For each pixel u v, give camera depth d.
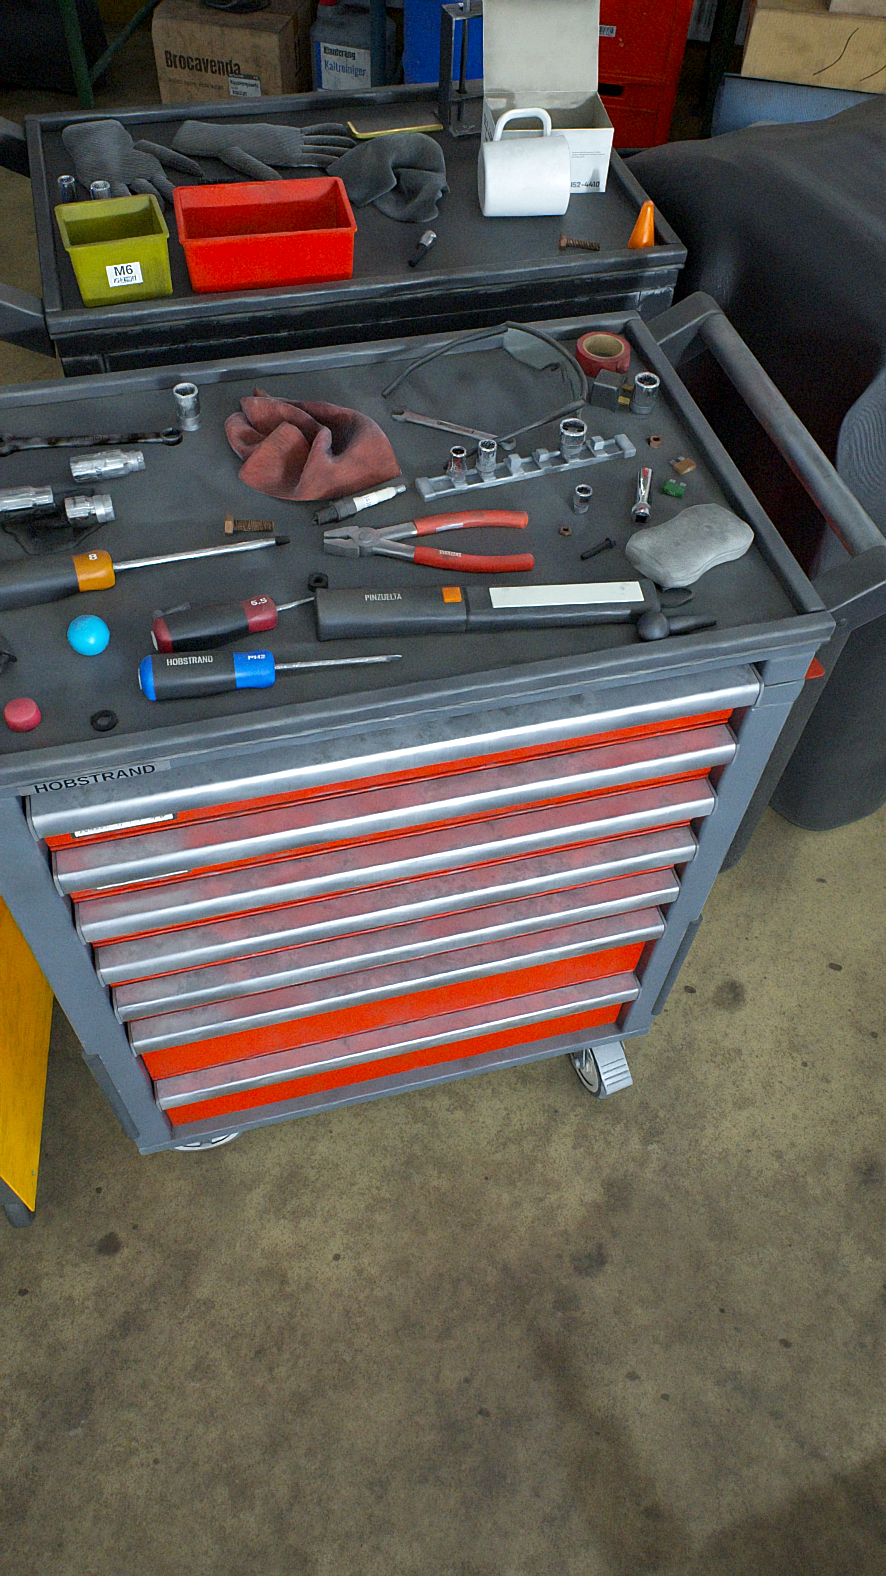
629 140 3.170
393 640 0.917
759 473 1.403
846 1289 1.545
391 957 1.172
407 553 0.964
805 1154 1.653
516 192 1.292
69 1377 1.451
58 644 0.902
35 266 2.978
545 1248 1.563
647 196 1.348
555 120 1.405
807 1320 1.520
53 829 0.861
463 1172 1.621
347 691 0.884
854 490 1.230
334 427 1.070
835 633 0.964
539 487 1.036
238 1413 1.433
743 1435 1.438
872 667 1.586
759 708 1.000
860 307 1.168
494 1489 1.394
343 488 1.015
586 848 1.148
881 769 1.836
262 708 0.871
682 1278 1.546
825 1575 1.354
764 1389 1.469
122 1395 1.441
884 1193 1.623
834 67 2.695
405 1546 1.357
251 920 1.087
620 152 2.807
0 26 3.384
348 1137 1.645
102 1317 1.493
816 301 1.218
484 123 1.382
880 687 1.624
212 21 3.302
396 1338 1.490
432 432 1.078
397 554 0.965
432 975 1.242
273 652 0.905
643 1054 1.736
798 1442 1.435
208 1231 1.562
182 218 1.213
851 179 1.274
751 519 0.996
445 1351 1.483
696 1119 1.678
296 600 0.940
